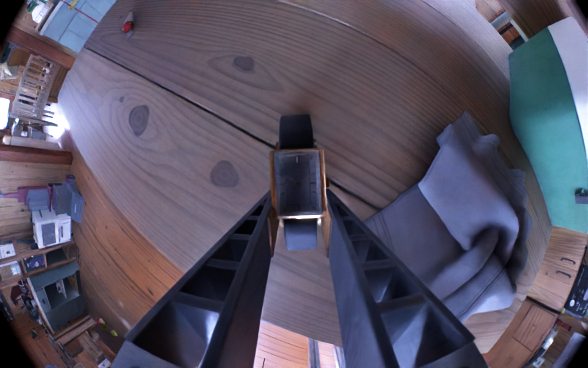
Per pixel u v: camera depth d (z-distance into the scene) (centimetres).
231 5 14.1
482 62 13.8
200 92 14.0
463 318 10.0
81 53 14.4
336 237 6.4
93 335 82.1
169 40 14.1
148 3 14.2
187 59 14.1
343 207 8.1
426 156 13.9
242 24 14.0
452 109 13.8
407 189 13.9
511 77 13.0
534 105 8.6
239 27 14.0
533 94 8.7
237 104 14.0
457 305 11.4
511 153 13.7
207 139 14.0
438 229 13.6
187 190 14.0
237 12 14.1
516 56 11.2
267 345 88.9
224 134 14.0
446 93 13.8
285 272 13.9
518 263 9.7
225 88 14.0
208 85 14.0
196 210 14.0
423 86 13.9
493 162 13.3
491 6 52.0
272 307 13.9
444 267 13.5
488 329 13.6
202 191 14.0
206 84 14.0
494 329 13.6
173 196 14.0
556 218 11.1
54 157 65.7
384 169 13.9
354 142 13.9
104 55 14.3
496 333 13.5
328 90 13.9
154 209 14.1
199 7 14.1
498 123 13.8
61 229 70.7
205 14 14.1
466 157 10.9
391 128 13.9
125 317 90.0
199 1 14.1
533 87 8.5
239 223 6.6
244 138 14.0
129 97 14.1
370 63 13.9
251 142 14.0
